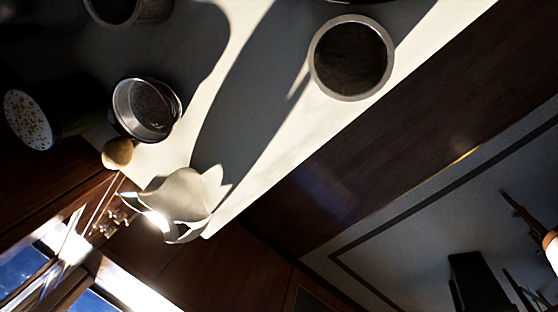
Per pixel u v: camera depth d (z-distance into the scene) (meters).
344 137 1.320
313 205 1.540
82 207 0.397
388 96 1.198
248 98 0.315
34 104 0.250
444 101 1.170
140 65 0.316
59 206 0.321
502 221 1.412
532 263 1.525
